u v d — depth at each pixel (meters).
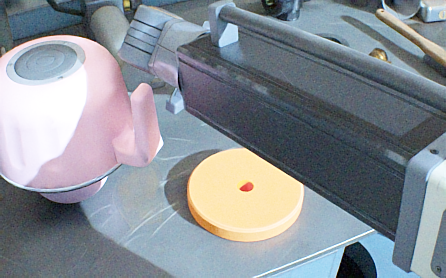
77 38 0.620
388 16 1.015
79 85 0.553
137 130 0.570
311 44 0.372
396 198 0.324
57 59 0.581
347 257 1.447
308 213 0.689
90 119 0.561
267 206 0.668
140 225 0.673
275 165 0.423
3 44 0.863
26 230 0.662
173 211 0.691
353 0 1.131
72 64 0.573
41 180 0.577
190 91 0.486
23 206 0.693
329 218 0.682
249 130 0.432
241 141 0.450
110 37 0.880
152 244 0.650
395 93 0.371
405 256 0.323
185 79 0.484
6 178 0.596
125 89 0.627
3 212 0.683
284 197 0.680
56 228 0.666
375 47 1.001
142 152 0.589
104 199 0.705
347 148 0.344
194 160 0.763
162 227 0.671
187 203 0.702
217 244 0.651
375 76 0.333
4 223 0.669
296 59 0.429
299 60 0.427
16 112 0.534
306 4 1.130
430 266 0.310
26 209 0.689
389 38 1.030
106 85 0.573
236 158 0.734
